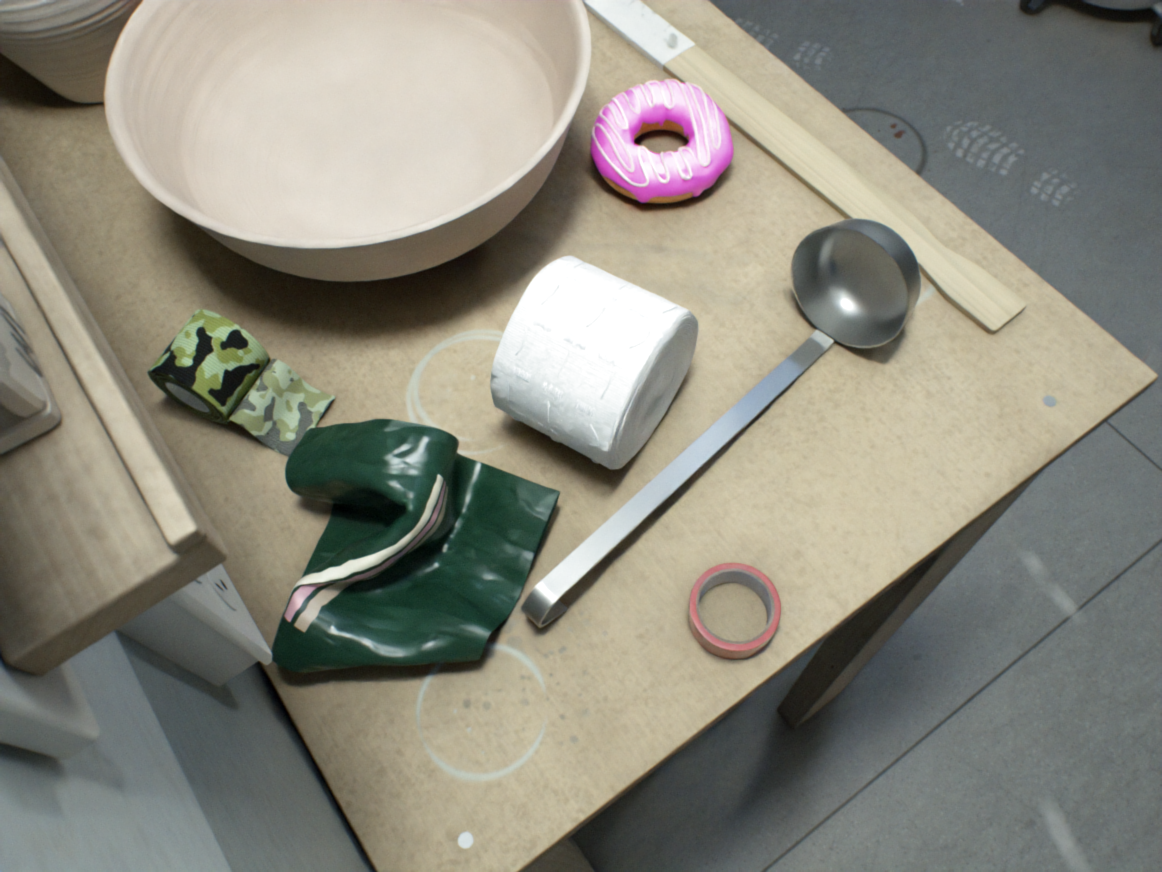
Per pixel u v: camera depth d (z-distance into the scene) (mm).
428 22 718
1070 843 1312
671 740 515
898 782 1359
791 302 640
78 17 665
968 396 600
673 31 755
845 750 1382
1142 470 1557
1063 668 1419
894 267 600
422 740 521
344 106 723
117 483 230
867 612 913
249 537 582
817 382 611
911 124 1923
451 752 518
